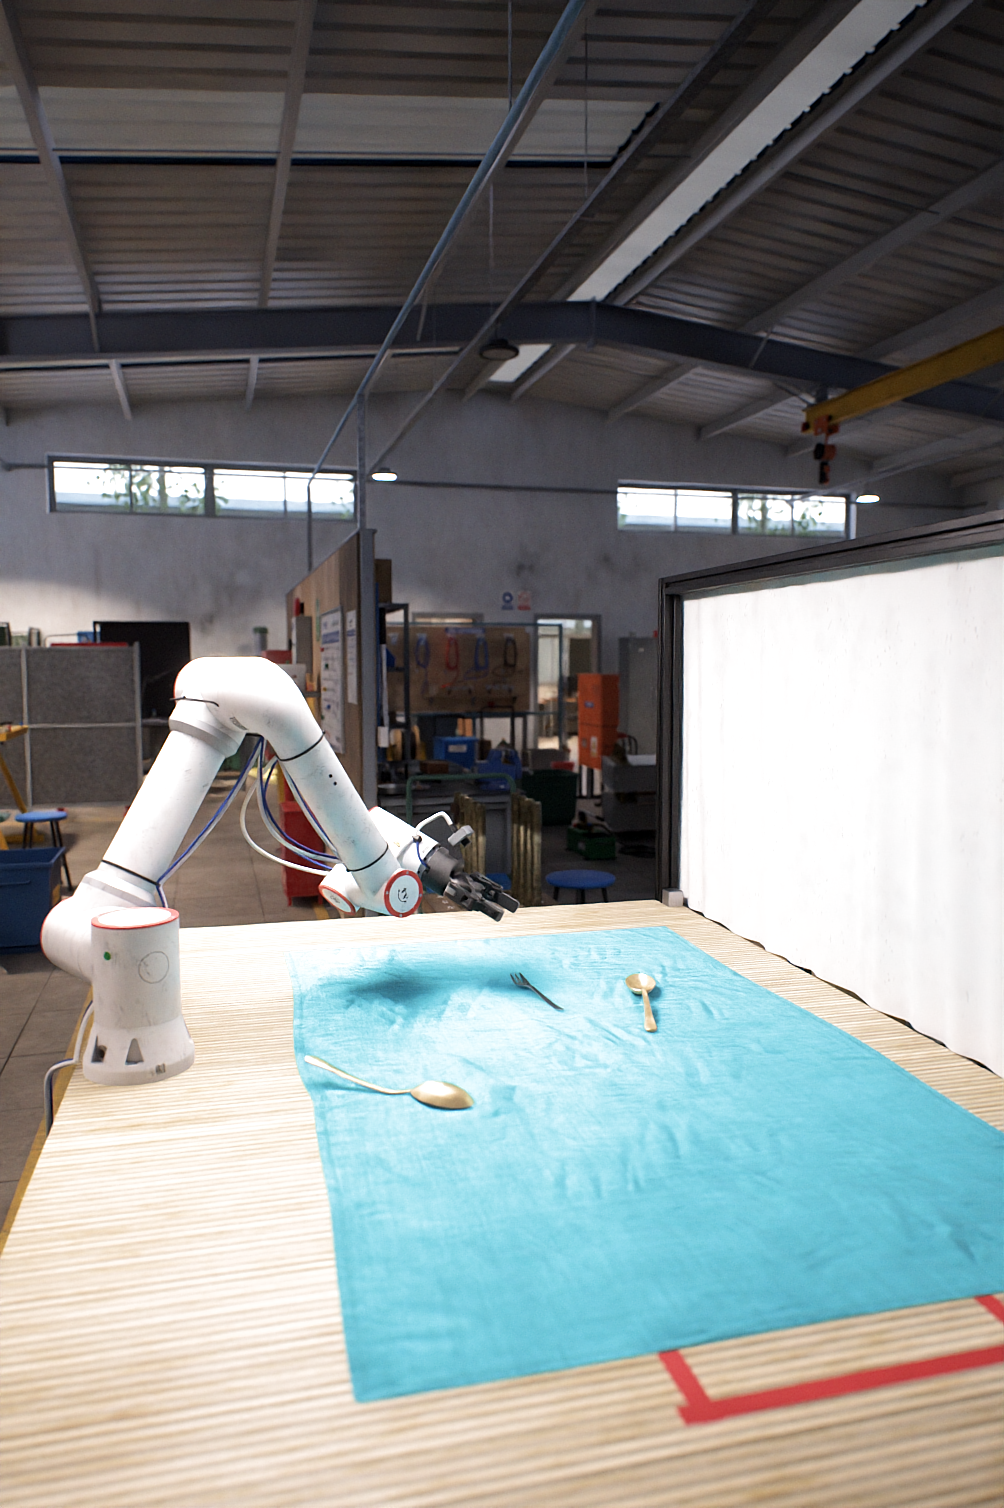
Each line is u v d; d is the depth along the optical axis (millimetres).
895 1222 1054
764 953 2036
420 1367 839
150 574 13764
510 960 1987
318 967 1944
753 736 2114
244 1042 1562
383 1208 1083
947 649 1518
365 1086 1396
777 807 2016
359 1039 1571
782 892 2012
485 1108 1317
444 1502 705
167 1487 718
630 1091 1378
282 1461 741
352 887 1767
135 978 1409
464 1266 979
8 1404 799
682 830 2463
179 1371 836
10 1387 818
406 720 6632
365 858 1686
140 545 13702
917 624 1589
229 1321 899
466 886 1803
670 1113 1311
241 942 2123
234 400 13870
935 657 1555
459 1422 779
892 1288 943
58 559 13451
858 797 1753
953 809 1512
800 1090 1381
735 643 2167
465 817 3990
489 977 1880
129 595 13716
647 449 15481
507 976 1886
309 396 14123
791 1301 924
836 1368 838
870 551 1635
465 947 2078
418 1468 735
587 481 15272
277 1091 1383
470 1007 1716
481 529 14907
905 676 1625
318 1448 754
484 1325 892
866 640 1715
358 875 1705
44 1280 960
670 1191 1117
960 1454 747
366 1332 883
